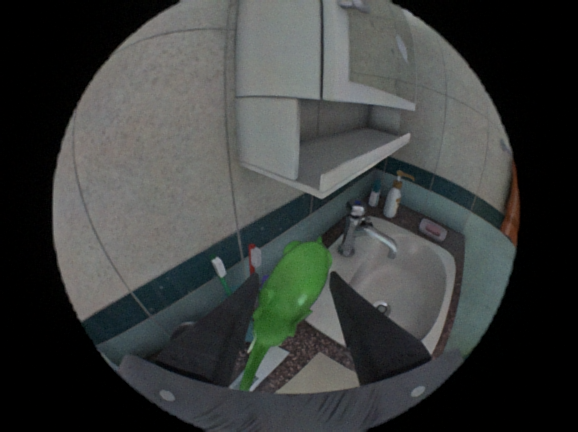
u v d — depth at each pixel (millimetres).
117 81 109
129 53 97
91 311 144
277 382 256
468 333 562
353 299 110
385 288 562
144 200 196
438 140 536
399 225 627
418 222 640
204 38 157
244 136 248
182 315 298
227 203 295
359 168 252
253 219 351
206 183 255
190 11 112
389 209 646
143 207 197
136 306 219
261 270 429
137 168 176
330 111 394
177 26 119
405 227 617
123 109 134
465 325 591
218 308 102
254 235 369
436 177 595
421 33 329
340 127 447
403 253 588
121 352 191
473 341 495
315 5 106
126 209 180
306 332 345
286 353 305
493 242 447
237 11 156
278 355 298
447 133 498
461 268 436
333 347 315
